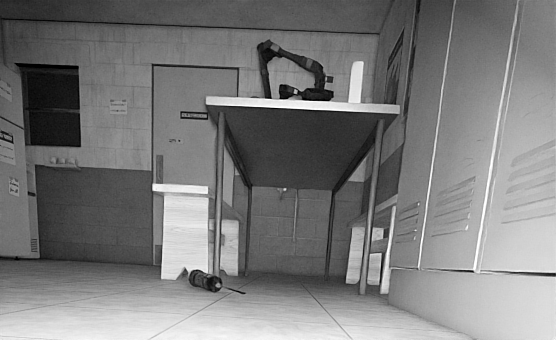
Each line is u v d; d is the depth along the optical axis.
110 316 0.709
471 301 0.738
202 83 3.955
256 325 0.708
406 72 2.710
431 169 0.961
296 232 4.201
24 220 3.452
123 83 3.986
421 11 1.121
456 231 0.787
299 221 4.177
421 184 1.023
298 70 3.891
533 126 0.565
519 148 0.596
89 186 4.202
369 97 3.910
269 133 1.793
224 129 1.586
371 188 1.600
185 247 1.932
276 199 4.143
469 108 0.774
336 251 4.222
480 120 0.726
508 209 0.614
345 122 1.600
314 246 4.222
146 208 4.222
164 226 1.920
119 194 4.205
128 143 4.099
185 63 3.921
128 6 3.602
